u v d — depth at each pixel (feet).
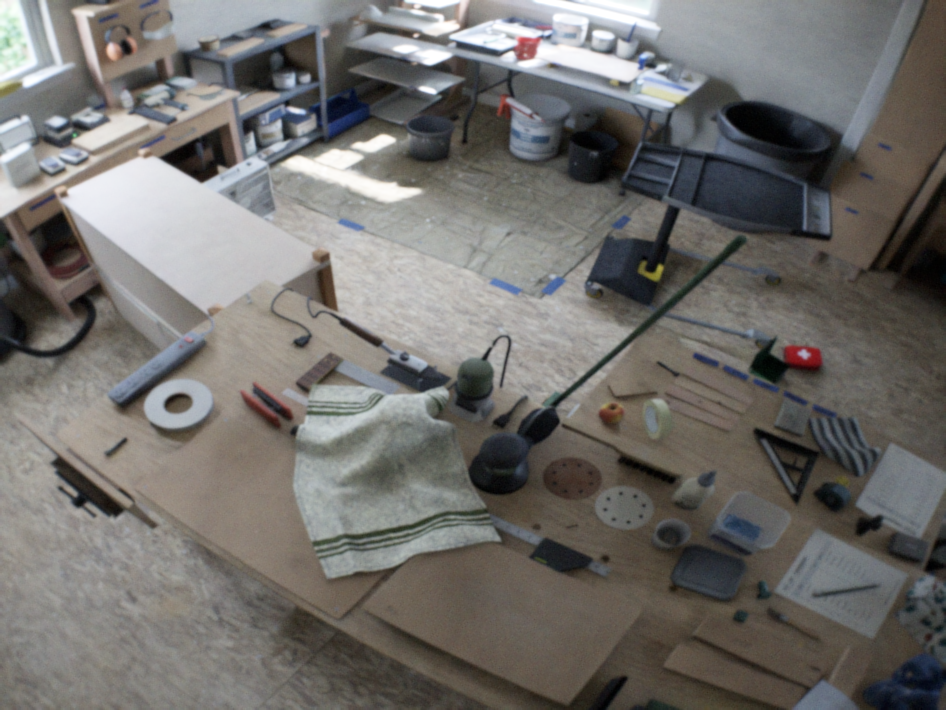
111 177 7.628
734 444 5.503
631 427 5.585
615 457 5.159
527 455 5.139
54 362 8.792
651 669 3.977
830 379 9.325
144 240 6.813
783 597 4.349
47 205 7.730
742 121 10.967
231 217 7.113
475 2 12.237
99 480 4.408
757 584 4.427
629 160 12.231
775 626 4.187
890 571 4.466
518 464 4.600
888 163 9.838
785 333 9.912
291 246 6.816
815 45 9.528
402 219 11.227
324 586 4.298
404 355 5.443
